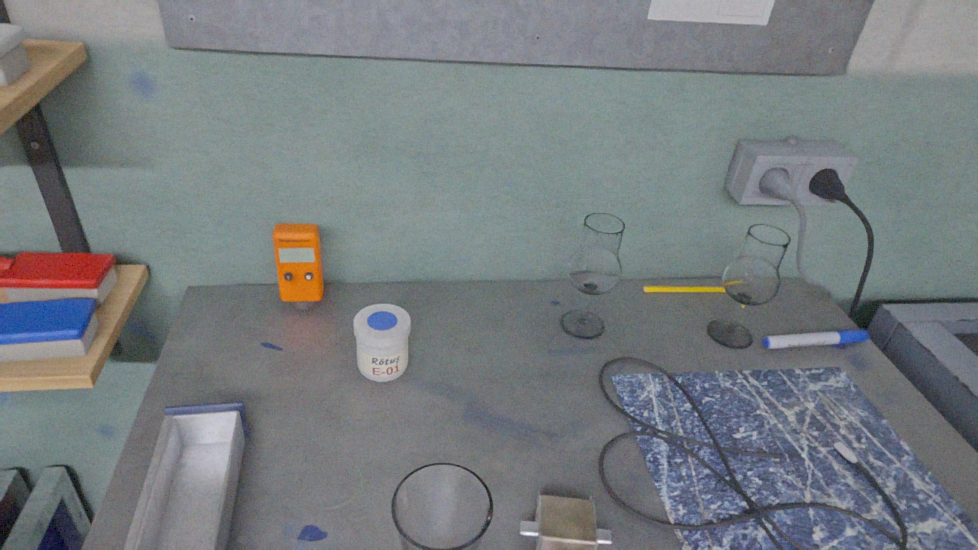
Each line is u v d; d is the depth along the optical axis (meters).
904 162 0.931
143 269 0.830
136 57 0.705
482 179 0.850
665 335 0.842
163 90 0.728
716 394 0.757
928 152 0.926
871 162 0.923
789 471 0.673
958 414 0.792
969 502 0.665
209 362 0.732
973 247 1.048
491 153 0.830
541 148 0.836
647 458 0.670
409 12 0.702
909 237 1.017
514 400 0.724
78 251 0.816
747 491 0.648
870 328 0.927
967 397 0.779
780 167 0.843
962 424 0.787
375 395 0.712
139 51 0.702
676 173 0.887
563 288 0.908
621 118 0.827
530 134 0.822
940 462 0.706
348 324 0.805
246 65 0.725
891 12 0.796
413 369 0.750
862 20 0.781
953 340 0.853
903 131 0.900
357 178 0.824
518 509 0.610
